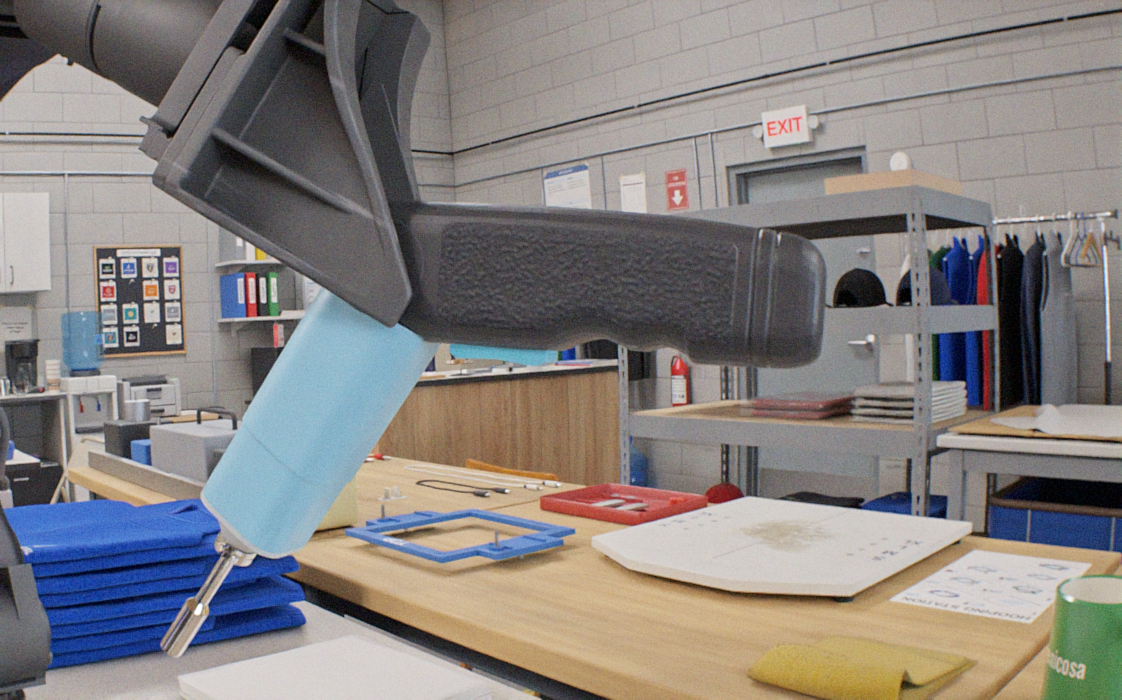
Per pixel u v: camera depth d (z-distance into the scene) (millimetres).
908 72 4213
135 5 326
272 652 1002
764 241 242
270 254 295
